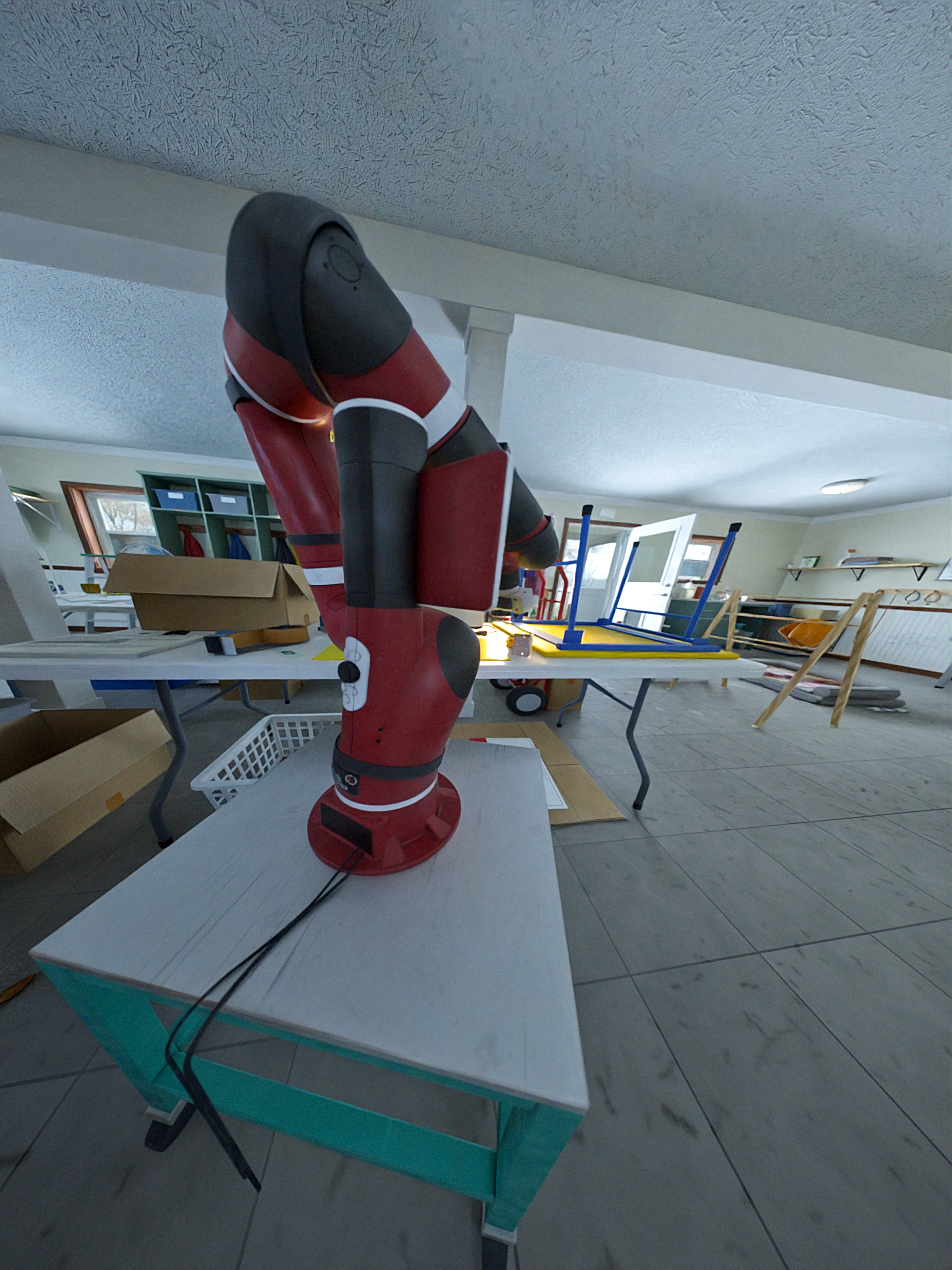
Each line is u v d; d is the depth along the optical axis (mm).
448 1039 218
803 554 4290
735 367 1281
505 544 458
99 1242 336
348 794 348
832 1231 361
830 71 642
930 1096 464
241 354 266
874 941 672
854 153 757
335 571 421
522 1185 262
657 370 1320
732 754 1437
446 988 245
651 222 919
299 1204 362
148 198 867
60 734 1055
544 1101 198
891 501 3319
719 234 941
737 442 2207
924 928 704
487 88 685
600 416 1960
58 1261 326
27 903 667
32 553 1243
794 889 784
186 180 865
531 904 313
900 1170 402
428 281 1014
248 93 709
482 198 881
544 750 1367
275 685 1783
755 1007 555
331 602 444
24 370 1773
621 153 777
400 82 683
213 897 305
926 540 3250
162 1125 382
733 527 826
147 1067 342
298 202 183
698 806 1074
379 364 240
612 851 872
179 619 892
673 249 988
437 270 1007
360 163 819
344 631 436
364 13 601
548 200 878
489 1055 211
